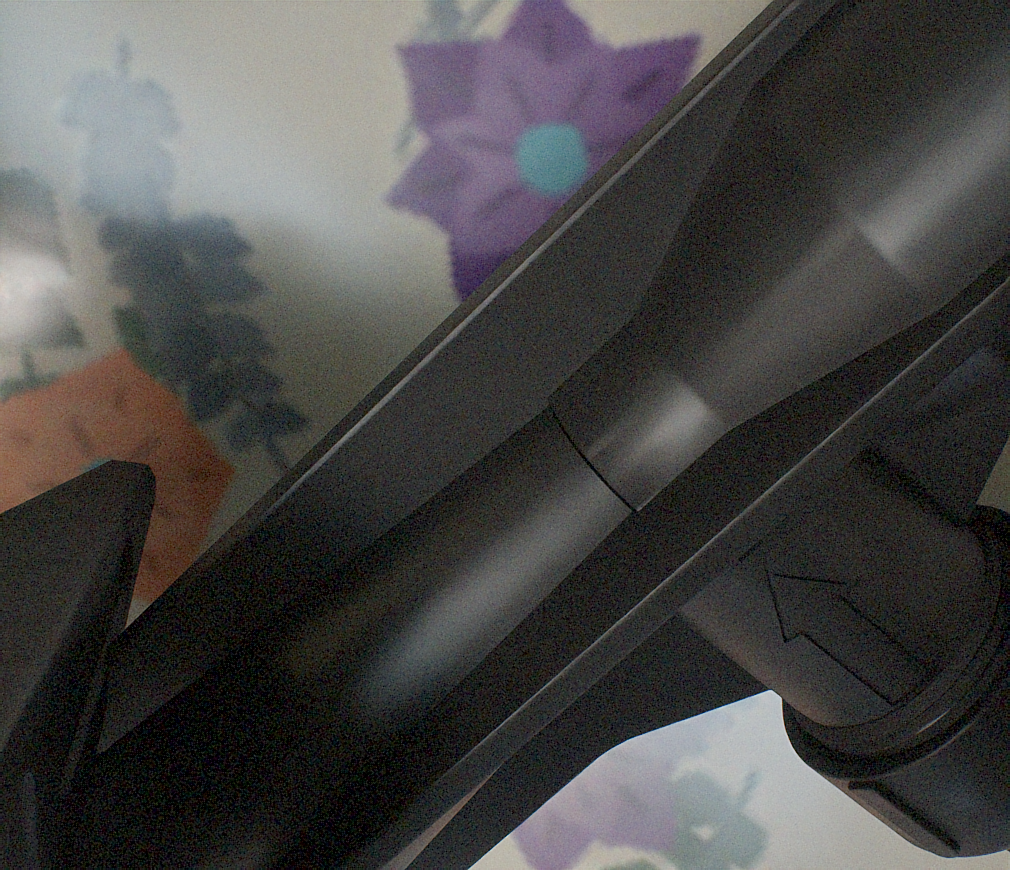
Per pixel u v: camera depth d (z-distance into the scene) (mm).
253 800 158
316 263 180
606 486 151
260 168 177
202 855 159
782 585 155
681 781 197
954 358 137
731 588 155
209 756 160
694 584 143
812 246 139
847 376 141
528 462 153
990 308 135
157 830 160
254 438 186
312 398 185
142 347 184
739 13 171
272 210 178
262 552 158
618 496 152
